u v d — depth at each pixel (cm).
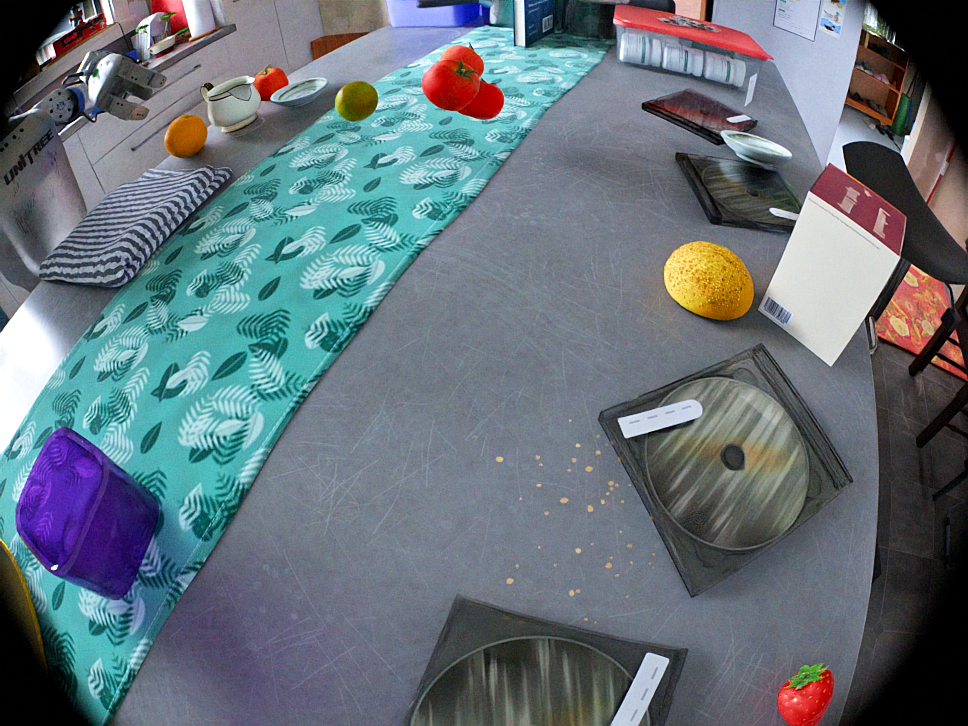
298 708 19.1
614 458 27.5
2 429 30.4
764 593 21.1
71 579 22.2
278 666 20.5
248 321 36.0
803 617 19.6
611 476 26.8
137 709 17.3
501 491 26.7
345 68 74.6
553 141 50.5
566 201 42.9
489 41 78.9
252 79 56.3
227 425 30.1
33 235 45.4
